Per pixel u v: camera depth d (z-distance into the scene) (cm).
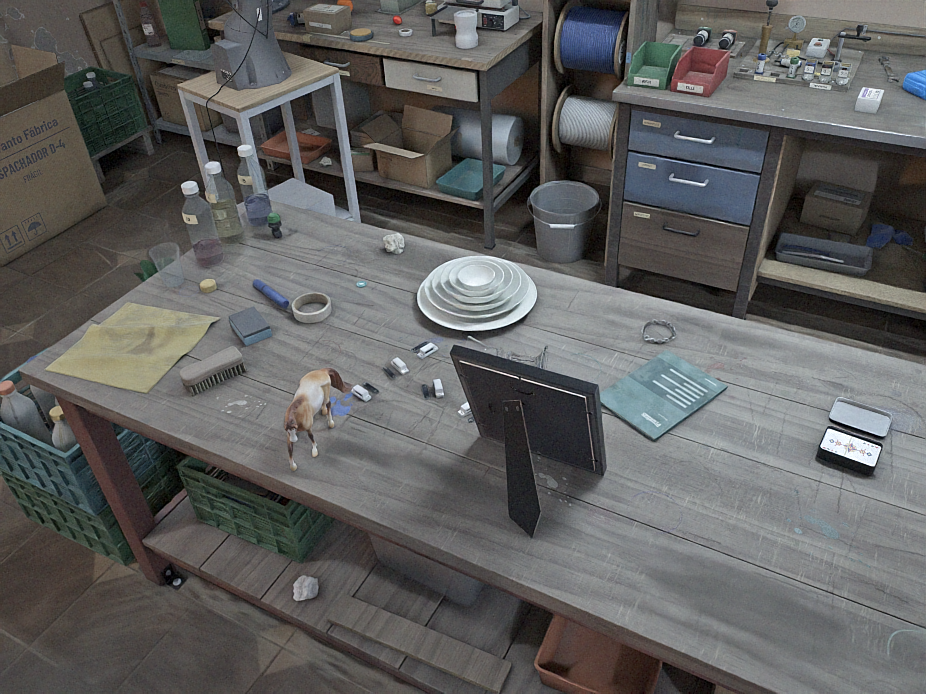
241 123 274.9
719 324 169.7
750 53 275.3
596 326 170.9
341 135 311.8
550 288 182.5
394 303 180.6
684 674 168.7
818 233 295.6
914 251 281.5
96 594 213.9
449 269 180.1
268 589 189.7
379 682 191.3
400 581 189.4
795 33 274.9
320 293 180.8
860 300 267.6
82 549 225.6
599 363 161.6
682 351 163.3
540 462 141.6
